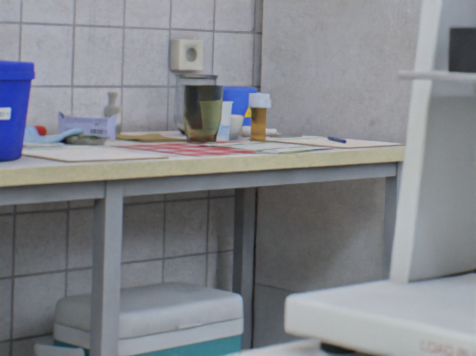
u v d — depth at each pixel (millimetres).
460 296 977
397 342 884
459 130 1070
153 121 3390
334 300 947
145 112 3370
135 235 3354
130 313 2743
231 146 2857
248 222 3469
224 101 3328
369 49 3313
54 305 3177
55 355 2833
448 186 1061
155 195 3400
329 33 3410
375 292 983
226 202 3582
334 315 925
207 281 3537
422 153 1037
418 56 1054
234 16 3590
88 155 2544
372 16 3308
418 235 1034
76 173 2383
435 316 900
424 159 1038
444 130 1056
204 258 3527
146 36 3367
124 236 3328
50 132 3158
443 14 1052
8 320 3083
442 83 1053
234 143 2947
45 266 3156
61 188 2403
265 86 3571
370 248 3296
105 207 2473
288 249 3496
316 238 3426
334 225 3383
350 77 3356
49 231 3162
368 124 3310
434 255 1049
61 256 3189
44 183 2375
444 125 1056
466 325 873
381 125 3280
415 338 874
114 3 3290
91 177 2408
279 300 3516
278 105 3535
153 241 3397
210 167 2620
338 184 3376
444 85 1054
